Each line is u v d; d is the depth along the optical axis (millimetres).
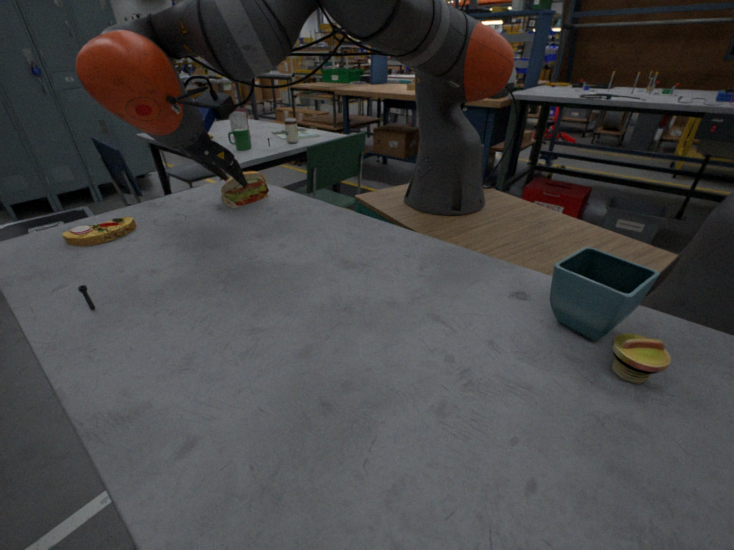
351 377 410
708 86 2885
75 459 1199
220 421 364
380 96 3062
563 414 366
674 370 413
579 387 394
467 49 753
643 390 390
